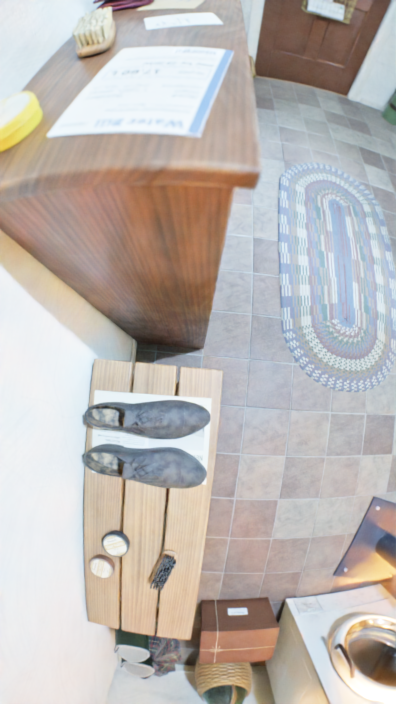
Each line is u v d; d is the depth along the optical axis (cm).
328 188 111.5
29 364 37.0
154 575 51.1
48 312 41.1
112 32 17.5
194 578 52.0
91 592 52.0
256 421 100.0
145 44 18.2
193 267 33.5
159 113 15.6
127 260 32.7
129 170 15.5
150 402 52.3
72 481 53.7
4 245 27.3
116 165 15.2
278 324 104.3
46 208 21.0
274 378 101.7
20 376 34.8
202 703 60.8
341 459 96.2
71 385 52.7
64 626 40.9
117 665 79.5
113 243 28.3
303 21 75.6
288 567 90.9
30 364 37.3
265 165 115.0
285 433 98.9
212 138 15.1
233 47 17.5
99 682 55.0
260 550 92.9
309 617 72.6
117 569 52.9
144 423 49.3
